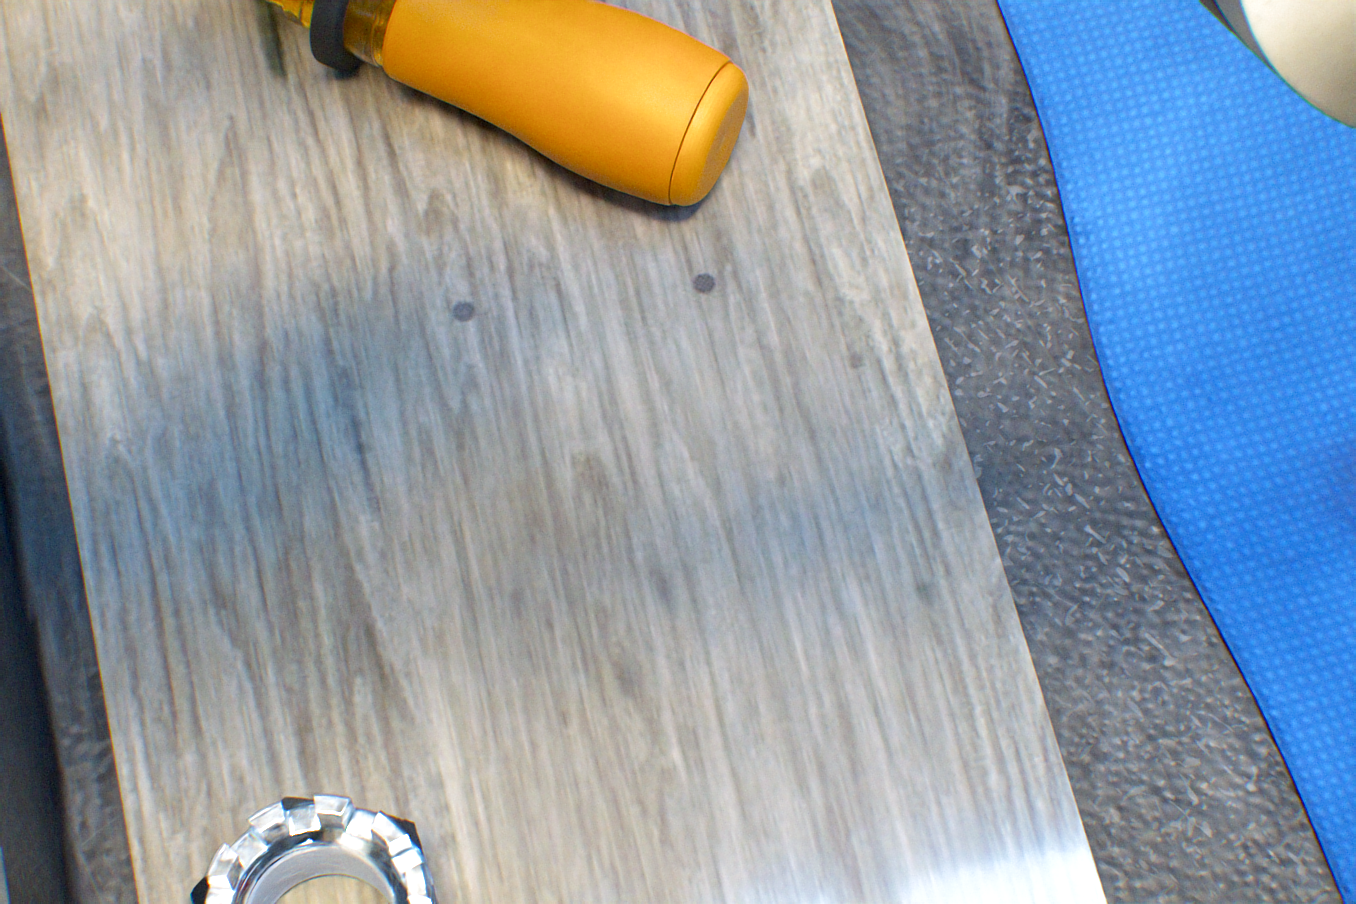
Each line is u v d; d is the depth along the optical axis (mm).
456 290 664
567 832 614
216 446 648
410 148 678
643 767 619
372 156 677
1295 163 677
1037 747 621
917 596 635
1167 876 613
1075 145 679
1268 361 657
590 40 645
